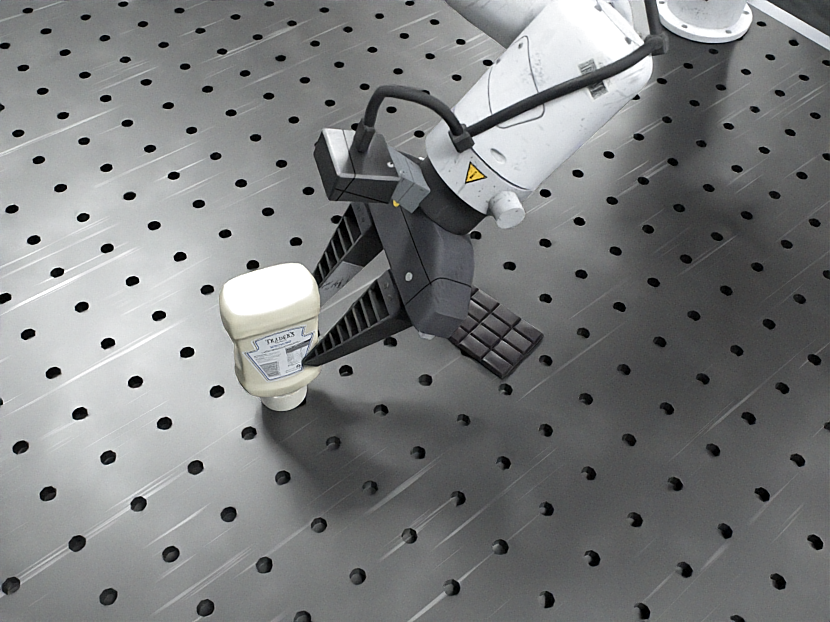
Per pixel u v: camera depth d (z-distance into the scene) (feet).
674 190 2.823
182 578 1.939
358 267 2.016
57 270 2.484
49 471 2.082
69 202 2.637
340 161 1.561
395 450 2.169
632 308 2.502
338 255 2.003
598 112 1.526
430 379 2.329
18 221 2.577
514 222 1.654
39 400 2.202
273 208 2.671
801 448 2.241
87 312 2.383
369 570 1.974
